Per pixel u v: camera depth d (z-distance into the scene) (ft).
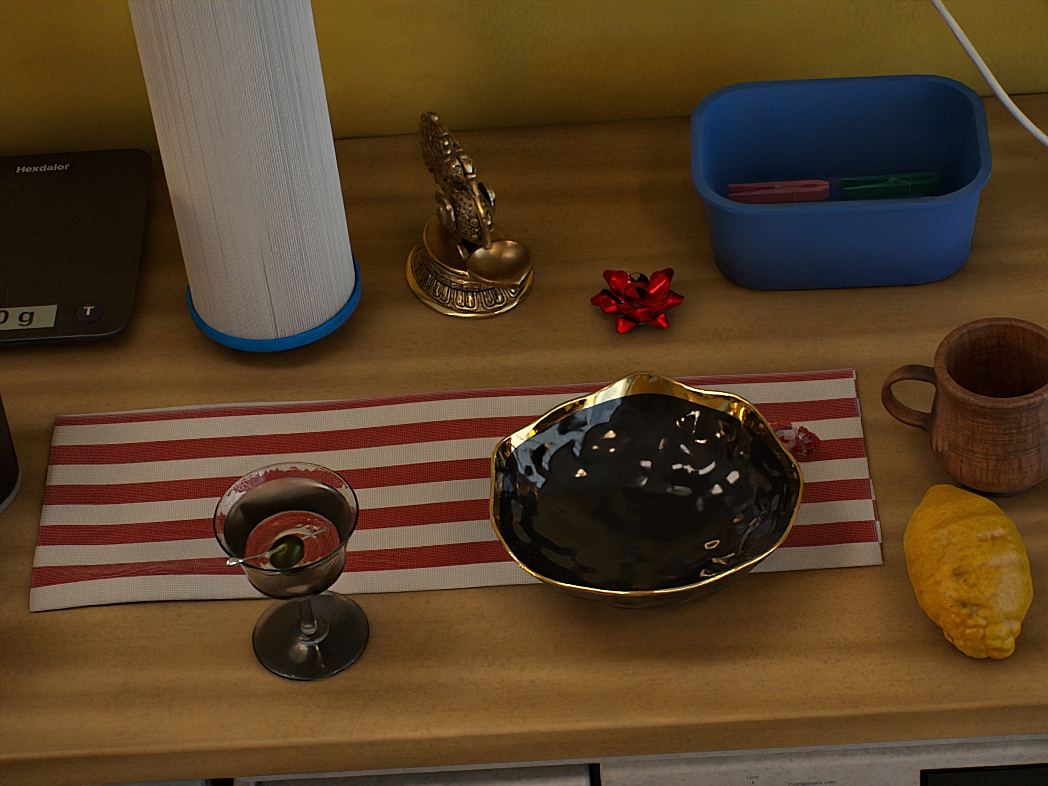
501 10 7.149
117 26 7.175
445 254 6.884
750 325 6.769
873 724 5.916
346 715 5.985
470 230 6.741
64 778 6.019
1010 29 7.200
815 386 6.583
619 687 5.984
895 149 7.045
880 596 6.114
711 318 6.798
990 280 6.820
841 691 5.930
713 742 5.953
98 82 7.294
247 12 6.100
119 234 7.102
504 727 5.930
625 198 7.146
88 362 6.853
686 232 7.033
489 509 6.090
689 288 6.882
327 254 6.644
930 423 6.276
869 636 6.034
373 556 6.302
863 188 7.036
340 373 6.757
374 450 6.546
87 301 6.925
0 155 7.454
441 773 6.178
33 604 6.274
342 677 6.063
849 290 6.832
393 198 7.216
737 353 6.702
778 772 6.124
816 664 5.989
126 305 6.903
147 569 6.301
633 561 6.180
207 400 6.724
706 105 6.914
